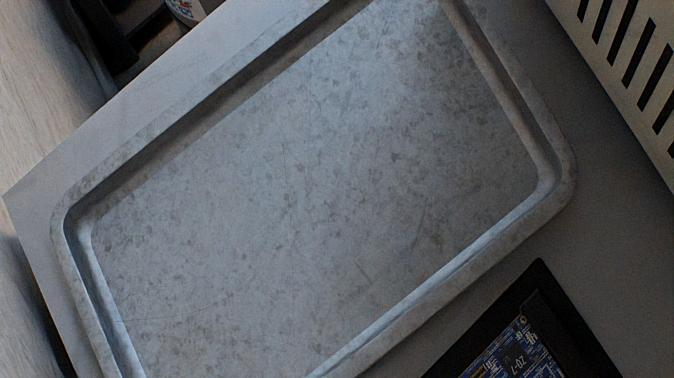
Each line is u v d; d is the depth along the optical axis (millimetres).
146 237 529
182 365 507
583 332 470
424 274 499
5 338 491
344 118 528
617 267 487
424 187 511
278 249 515
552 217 480
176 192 532
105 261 529
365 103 528
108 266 528
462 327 493
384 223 509
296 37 535
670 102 416
